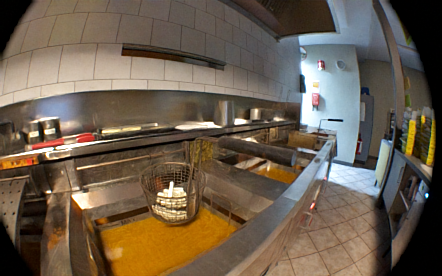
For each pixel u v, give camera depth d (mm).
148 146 619
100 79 610
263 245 275
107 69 622
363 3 722
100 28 526
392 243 323
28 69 295
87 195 398
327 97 2983
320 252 869
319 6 1086
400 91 757
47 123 389
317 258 816
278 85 1821
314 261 796
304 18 1308
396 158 842
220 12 1028
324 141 1306
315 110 3282
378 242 584
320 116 3202
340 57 2473
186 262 243
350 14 1181
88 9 430
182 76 928
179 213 452
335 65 2636
